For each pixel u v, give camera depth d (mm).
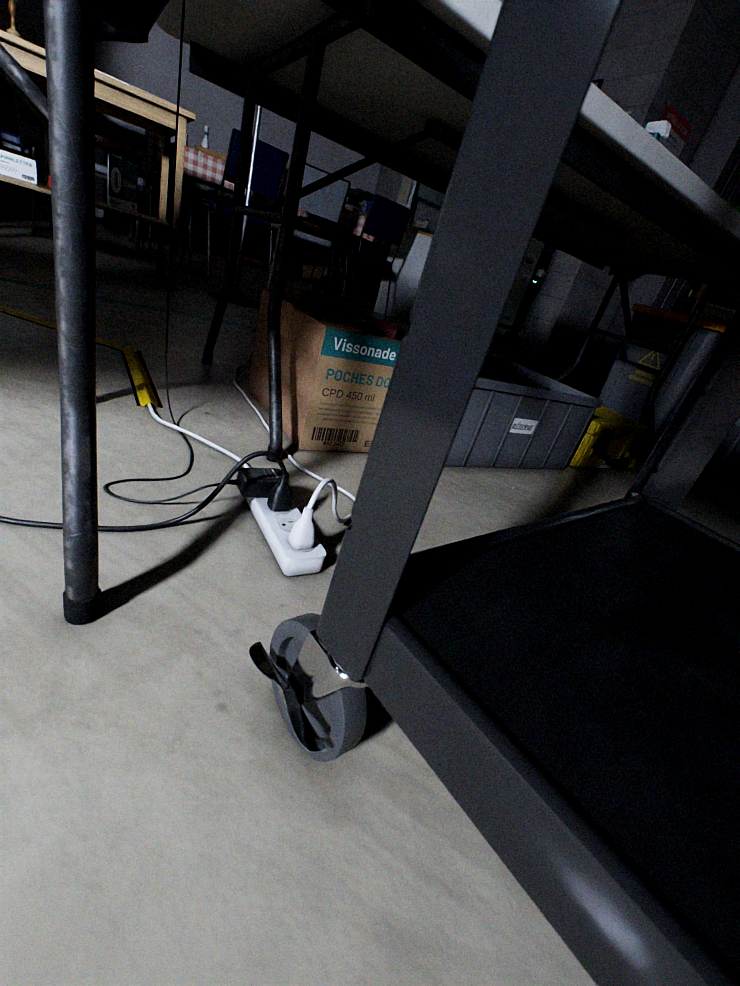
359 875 320
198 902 283
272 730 395
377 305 4418
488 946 305
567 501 1140
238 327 1891
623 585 399
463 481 1057
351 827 345
